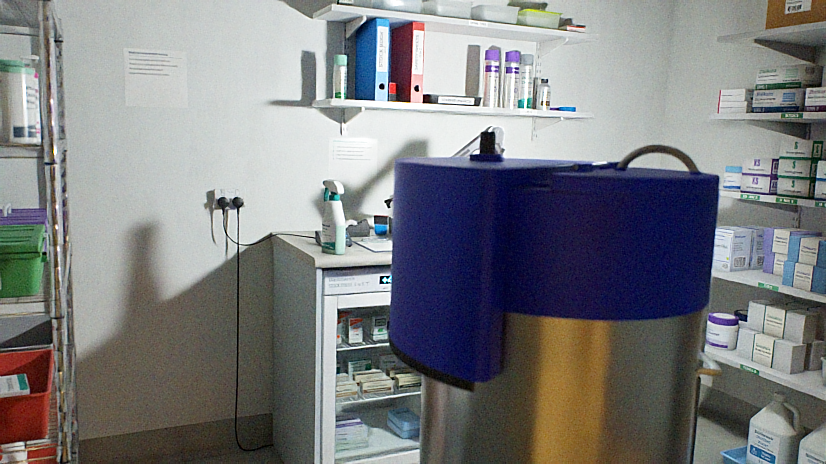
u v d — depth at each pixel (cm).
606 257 106.0
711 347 283.0
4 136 153.7
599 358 109.1
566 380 109.9
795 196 244.0
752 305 271.4
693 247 111.6
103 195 242.7
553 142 321.0
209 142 255.4
